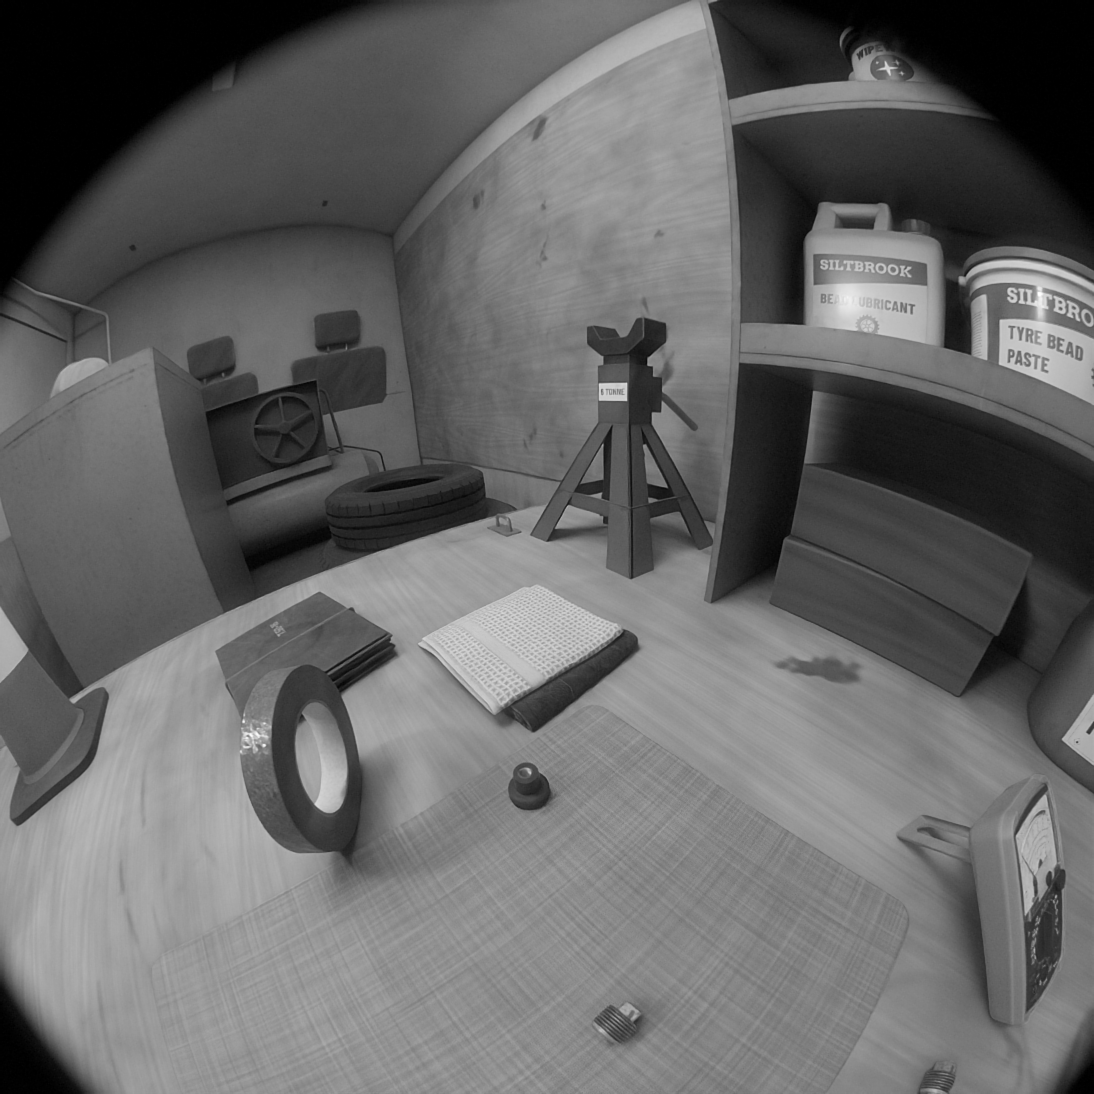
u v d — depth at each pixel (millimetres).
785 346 283
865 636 407
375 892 203
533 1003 153
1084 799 155
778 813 250
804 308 327
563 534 736
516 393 1142
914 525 311
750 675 383
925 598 328
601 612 492
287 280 1029
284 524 1354
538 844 241
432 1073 112
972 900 147
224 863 195
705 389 674
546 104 380
